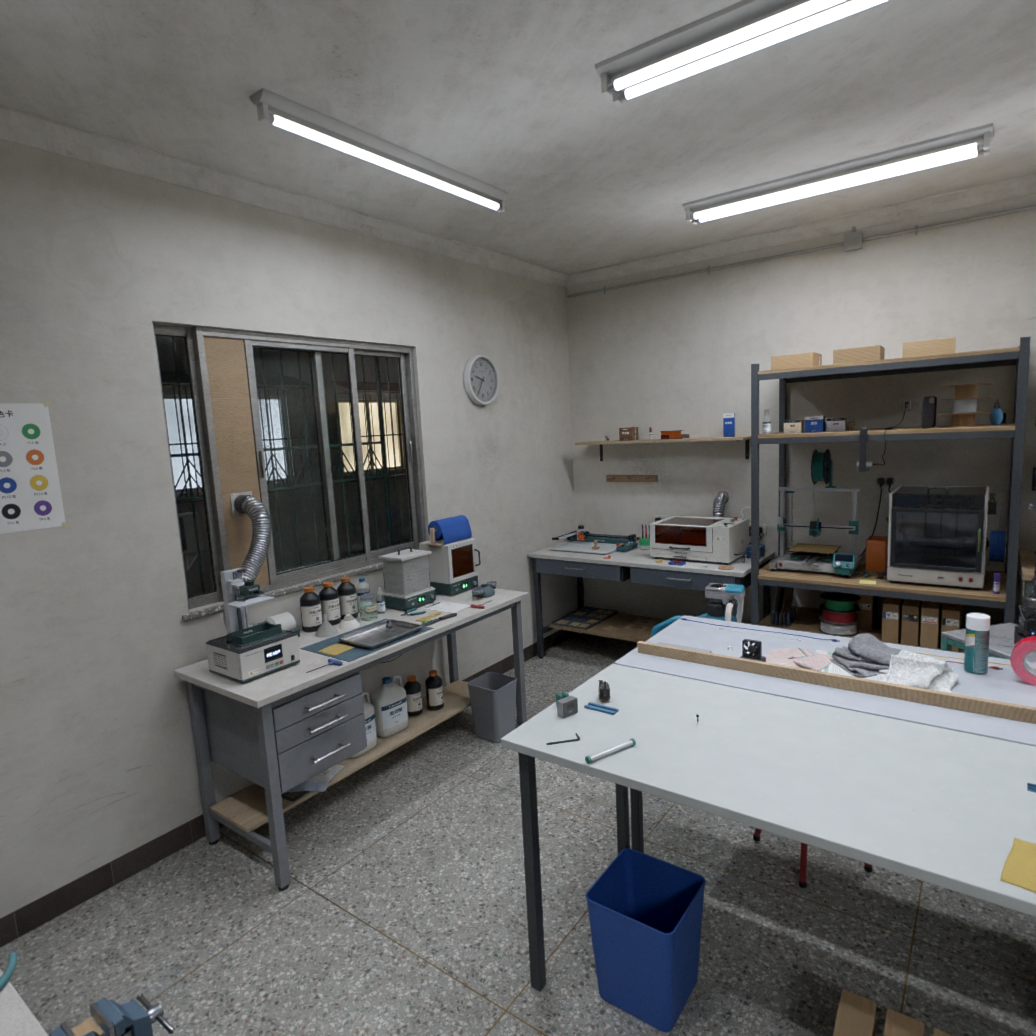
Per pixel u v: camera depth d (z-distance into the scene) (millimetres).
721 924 2092
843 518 3864
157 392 2480
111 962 2067
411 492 3661
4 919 2159
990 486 3419
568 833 2600
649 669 2222
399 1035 1764
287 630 2559
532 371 4457
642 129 2405
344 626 2972
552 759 1681
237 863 2522
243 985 1953
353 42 1782
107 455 2350
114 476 2371
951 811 1357
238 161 2497
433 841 2594
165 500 2521
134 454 2423
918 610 3249
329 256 3083
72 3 1568
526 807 1804
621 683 2114
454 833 2638
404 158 2485
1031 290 3208
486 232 3559
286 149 2416
